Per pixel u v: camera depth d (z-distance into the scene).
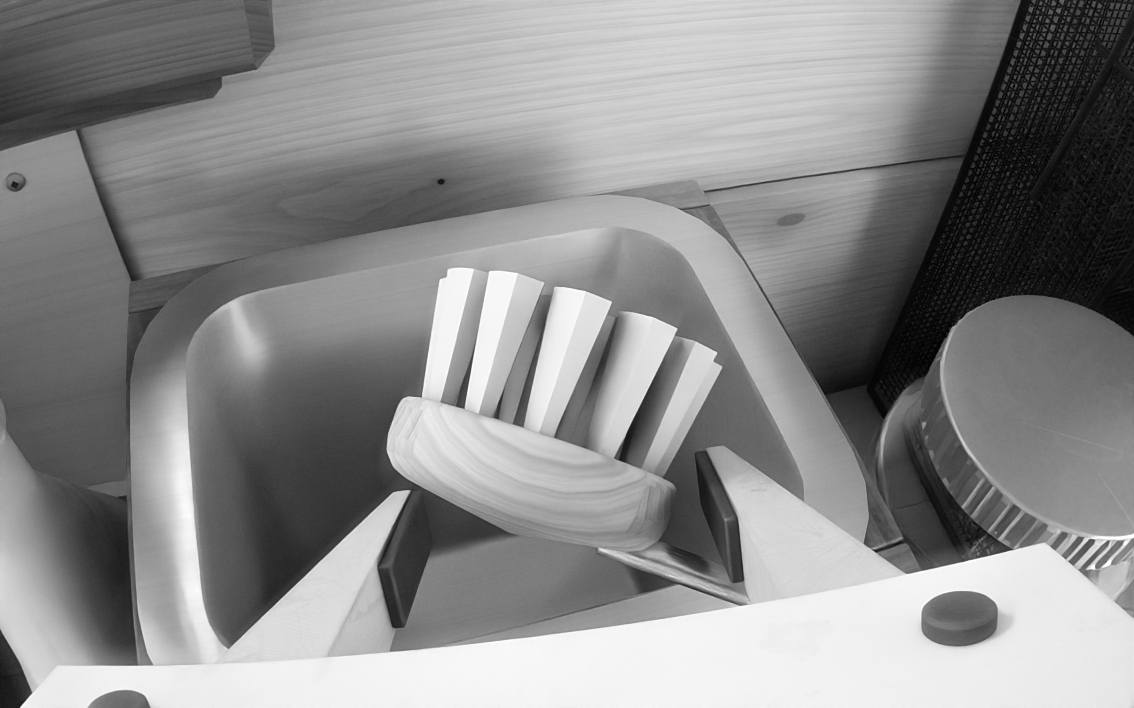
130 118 0.244
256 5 0.186
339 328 0.238
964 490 0.227
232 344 0.225
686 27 0.284
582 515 0.129
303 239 0.301
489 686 0.067
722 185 0.345
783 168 0.347
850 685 0.060
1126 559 0.219
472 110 0.284
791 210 0.368
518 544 0.340
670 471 0.277
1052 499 0.214
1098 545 0.208
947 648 0.062
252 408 0.243
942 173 0.379
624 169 0.323
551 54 0.277
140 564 0.169
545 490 0.127
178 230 0.280
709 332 0.229
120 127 0.244
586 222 0.243
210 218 0.281
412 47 0.260
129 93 0.190
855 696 0.058
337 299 0.230
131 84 0.186
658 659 0.068
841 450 0.199
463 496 0.130
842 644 0.065
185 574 0.169
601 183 0.325
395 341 0.248
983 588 0.069
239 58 0.191
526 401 0.141
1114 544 0.210
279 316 0.228
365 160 0.285
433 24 0.256
